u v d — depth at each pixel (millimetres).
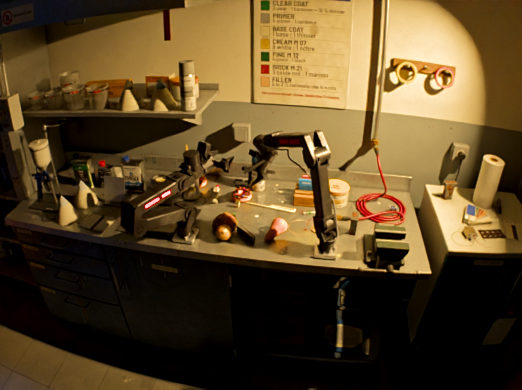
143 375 1925
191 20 1696
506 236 1400
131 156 2093
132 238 1578
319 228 1421
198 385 1891
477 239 1402
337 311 2088
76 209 1765
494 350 1744
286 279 2249
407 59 1603
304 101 1793
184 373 1958
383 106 1737
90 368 1926
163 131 2014
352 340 1881
